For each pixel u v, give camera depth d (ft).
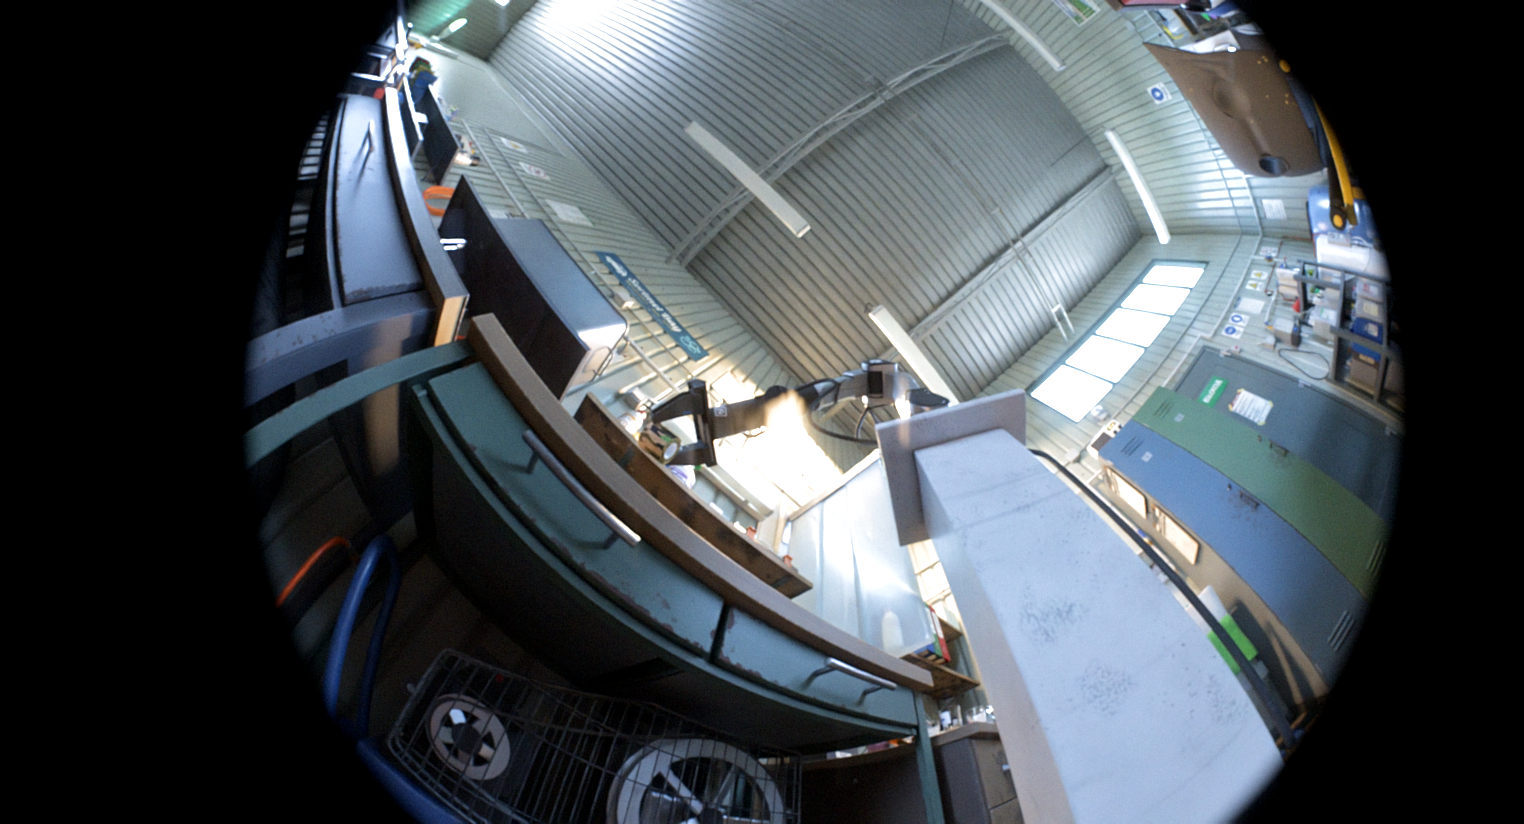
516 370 0.844
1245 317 3.276
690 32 6.148
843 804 1.103
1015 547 0.559
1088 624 0.340
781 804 0.764
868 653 1.378
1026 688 0.302
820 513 6.192
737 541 2.827
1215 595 1.531
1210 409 2.784
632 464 2.548
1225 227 4.208
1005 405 0.995
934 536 0.968
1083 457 6.143
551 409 0.915
